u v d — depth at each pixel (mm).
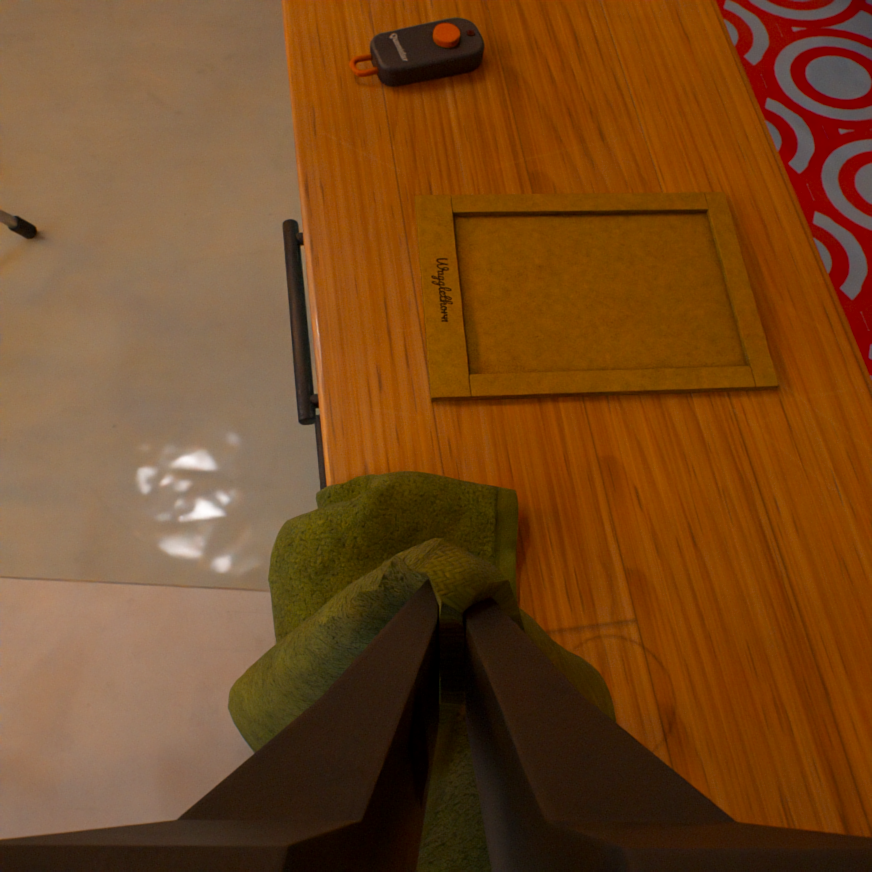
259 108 1478
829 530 389
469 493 366
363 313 422
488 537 364
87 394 1216
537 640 157
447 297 423
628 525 383
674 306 435
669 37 526
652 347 423
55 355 1240
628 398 412
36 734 337
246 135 1449
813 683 358
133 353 1250
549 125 487
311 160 463
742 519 388
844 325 440
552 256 444
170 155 1418
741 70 518
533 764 75
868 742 349
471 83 497
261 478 1180
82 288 1293
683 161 482
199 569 1118
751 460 402
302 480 1183
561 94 498
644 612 366
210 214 1371
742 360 424
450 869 166
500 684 90
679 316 433
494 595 114
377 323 420
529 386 405
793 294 447
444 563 114
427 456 391
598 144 483
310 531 347
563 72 506
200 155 1422
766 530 387
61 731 338
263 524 1151
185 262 1327
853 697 357
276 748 78
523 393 403
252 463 1188
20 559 1107
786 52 526
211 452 1191
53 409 1202
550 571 371
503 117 487
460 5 525
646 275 443
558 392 404
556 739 79
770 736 347
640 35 525
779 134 495
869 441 411
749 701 353
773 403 417
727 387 413
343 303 424
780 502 394
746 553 381
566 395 408
